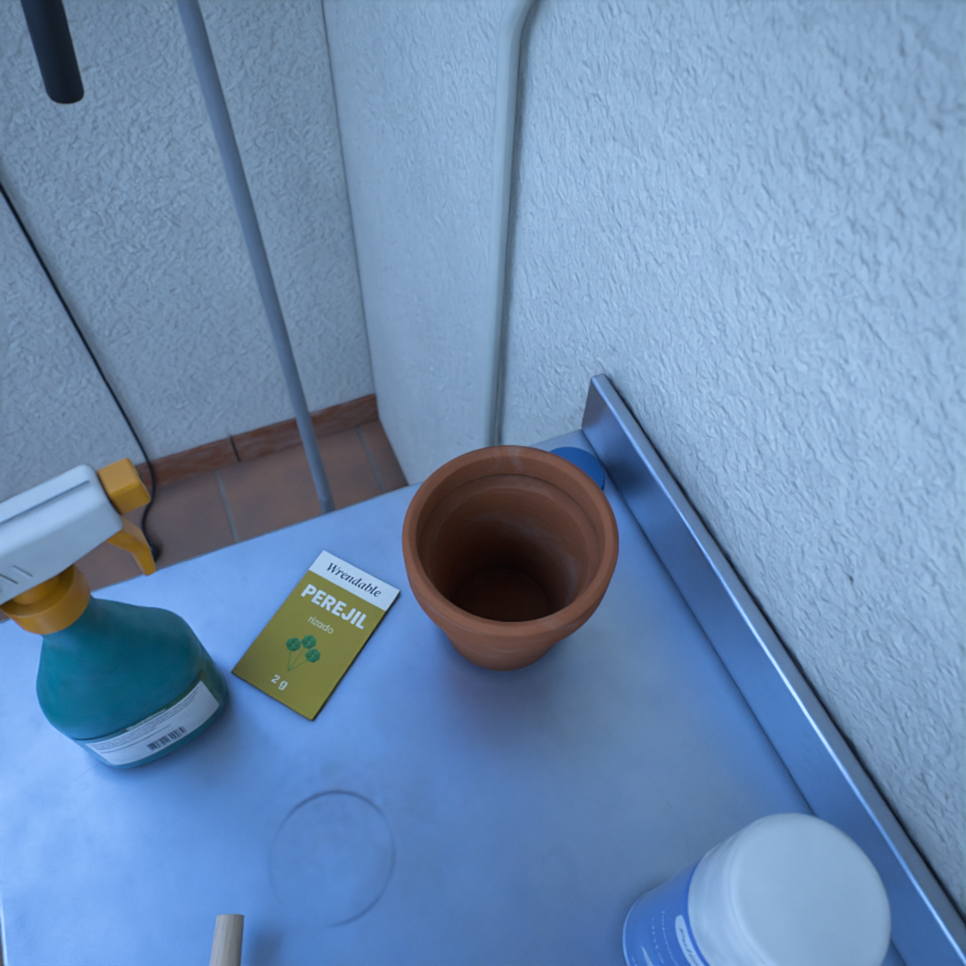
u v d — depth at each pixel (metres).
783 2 0.322
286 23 1.035
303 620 0.532
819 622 0.435
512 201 0.651
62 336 1.273
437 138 0.778
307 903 0.445
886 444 0.346
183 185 1.153
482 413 0.861
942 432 0.316
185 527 1.583
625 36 0.431
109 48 0.979
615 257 0.519
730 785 0.483
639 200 0.470
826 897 0.270
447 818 0.470
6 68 0.953
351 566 0.554
